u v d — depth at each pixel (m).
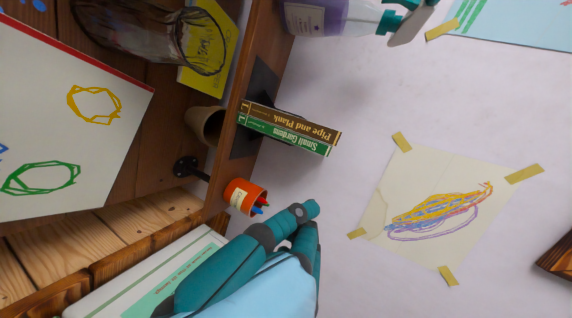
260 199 0.352
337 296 0.435
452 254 0.326
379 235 0.373
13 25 0.165
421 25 0.217
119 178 0.316
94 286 0.286
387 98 0.332
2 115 0.179
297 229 0.113
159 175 0.390
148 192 0.383
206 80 0.374
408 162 0.332
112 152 0.282
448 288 0.338
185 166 0.434
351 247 0.402
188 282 0.050
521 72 0.260
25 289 0.239
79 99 0.224
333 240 0.417
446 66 0.292
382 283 0.386
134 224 0.397
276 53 0.321
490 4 0.261
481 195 0.297
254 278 0.055
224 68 0.407
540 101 0.257
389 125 0.337
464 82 0.286
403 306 0.376
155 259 0.354
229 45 0.392
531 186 0.273
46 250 0.291
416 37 0.302
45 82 0.195
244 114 0.298
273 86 0.360
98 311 0.254
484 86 0.277
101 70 0.232
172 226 0.417
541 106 0.257
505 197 0.286
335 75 0.362
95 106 0.241
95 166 0.269
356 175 0.375
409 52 0.308
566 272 0.259
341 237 0.408
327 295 0.446
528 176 0.271
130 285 0.297
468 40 0.277
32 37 0.176
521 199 0.280
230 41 0.390
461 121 0.294
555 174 0.261
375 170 0.358
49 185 0.232
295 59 0.390
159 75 0.305
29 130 0.198
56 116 0.212
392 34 0.257
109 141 0.272
